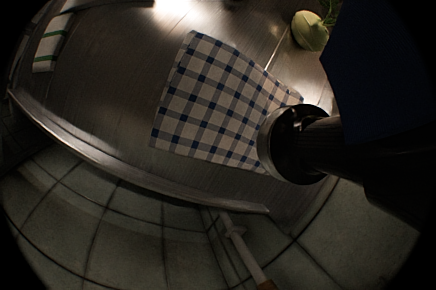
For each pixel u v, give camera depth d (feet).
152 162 0.605
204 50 0.506
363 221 0.335
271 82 0.658
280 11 0.551
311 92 0.822
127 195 1.328
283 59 0.667
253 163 0.764
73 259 0.282
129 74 0.455
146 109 0.528
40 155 0.614
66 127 0.388
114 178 1.423
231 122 0.659
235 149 0.713
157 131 0.551
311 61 0.745
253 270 0.606
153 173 0.622
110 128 0.487
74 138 0.404
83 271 0.268
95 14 0.256
